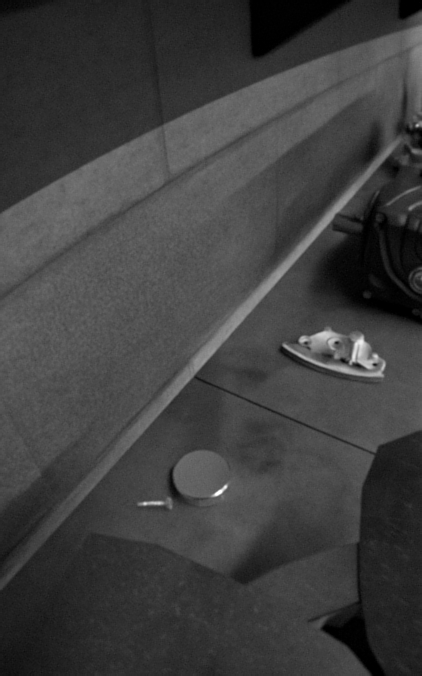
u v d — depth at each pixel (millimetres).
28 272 304
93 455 435
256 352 528
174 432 455
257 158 513
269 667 156
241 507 392
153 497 404
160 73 340
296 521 379
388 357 509
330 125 664
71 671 170
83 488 437
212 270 512
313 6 368
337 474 409
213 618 172
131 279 400
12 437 337
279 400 476
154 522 386
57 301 336
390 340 528
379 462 263
